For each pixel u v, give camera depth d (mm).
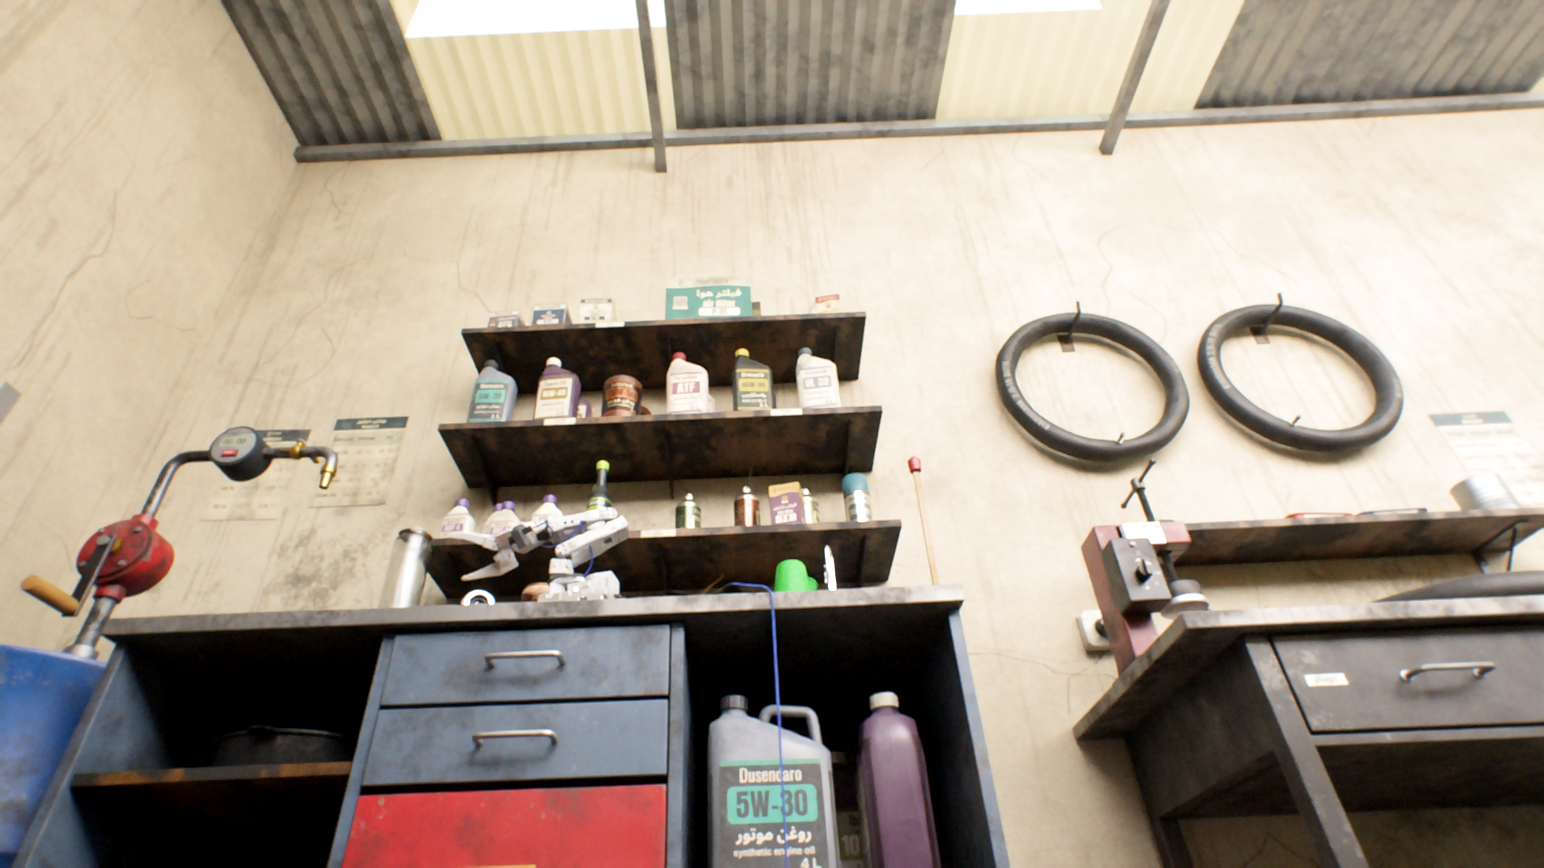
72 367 1984
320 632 1269
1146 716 1601
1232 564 1959
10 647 1287
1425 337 2383
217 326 2530
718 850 1120
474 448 2004
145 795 1205
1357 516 1823
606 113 2999
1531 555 1954
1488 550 1949
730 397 2310
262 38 2730
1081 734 1685
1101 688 1787
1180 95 3031
